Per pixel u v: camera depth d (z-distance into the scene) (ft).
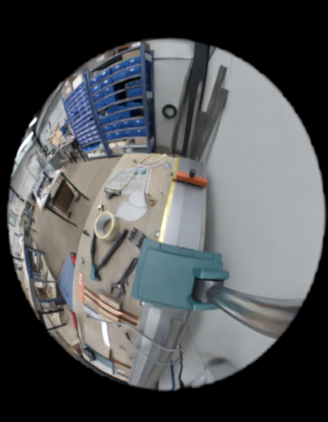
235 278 0.497
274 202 0.280
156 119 4.338
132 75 1.078
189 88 2.163
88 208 4.276
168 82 1.998
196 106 2.669
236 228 0.675
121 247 1.013
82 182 5.137
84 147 5.453
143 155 1.684
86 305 0.601
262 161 0.357
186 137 4.694
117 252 0.986
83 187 4.926
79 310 0.518
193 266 0.452
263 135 0.267
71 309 1.370
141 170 1.498
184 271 0.442
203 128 1.640
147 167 1.507
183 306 0.363
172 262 0.460
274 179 0.268
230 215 0.813
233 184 0.805
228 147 0.889
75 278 0.746
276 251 0.216
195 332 0.569
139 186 1.358
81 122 2.720
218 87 0.590
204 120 1.448
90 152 5.779
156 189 1.340
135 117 3.341
